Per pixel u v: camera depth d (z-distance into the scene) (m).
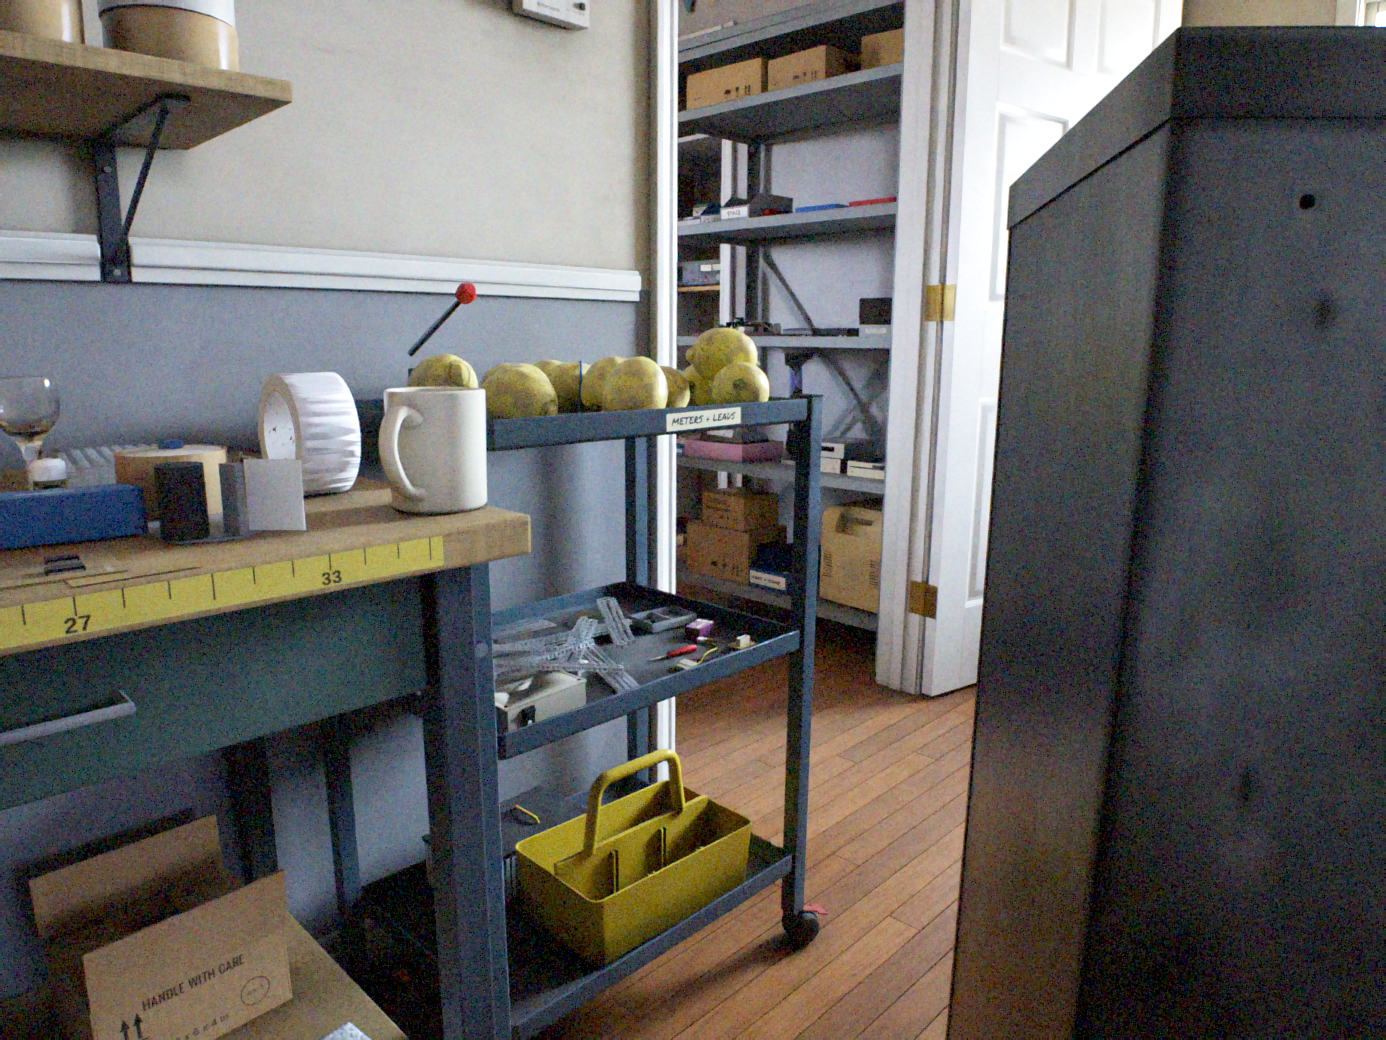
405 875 1.340
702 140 3.879
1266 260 0.355
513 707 1.014
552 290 1.419
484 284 1.331
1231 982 0.416
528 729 0.981
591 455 1.535
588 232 1.462
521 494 1.444
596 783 1.230
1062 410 0.524
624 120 1.480
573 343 1.474
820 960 1.397
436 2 1.219
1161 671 0.393
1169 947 0.418
